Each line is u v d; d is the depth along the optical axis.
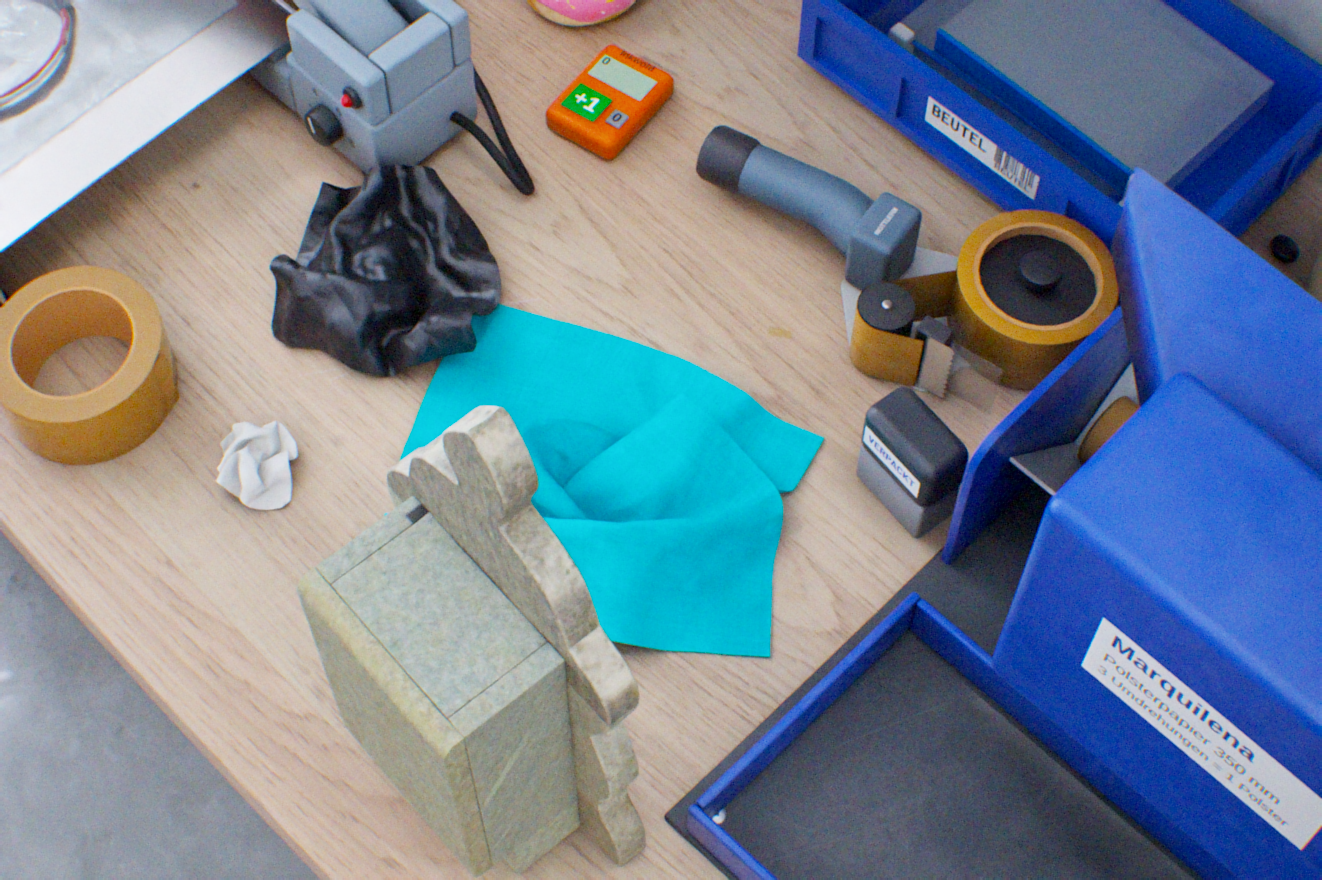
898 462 1.114
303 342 1.212
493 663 0.880
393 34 1.227
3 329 1.166
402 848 1.060
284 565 1.145
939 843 1.059
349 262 1.231
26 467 1.176
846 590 1.143
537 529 0.846
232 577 1.141
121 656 1.121
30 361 1.196
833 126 1.315
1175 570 0.815
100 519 1.159
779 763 1.082
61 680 2.074
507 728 0.890
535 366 1.214
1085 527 0.826
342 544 1.153
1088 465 0.842
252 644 1.120
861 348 1.195
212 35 1.274
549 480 1.127
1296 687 0.788
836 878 1.049
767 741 1.052
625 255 1.259
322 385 1.208
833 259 1.260
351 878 1.051
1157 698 0.863
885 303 1.176
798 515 1.167
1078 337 1.169
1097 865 1.053
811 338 1.229
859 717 1.096
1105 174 1.245
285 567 1.145
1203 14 1.295
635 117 1.293
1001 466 1.088
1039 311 1.188
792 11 1.366
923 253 1.261
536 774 0.960
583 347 1.221
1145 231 0.920
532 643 0.885
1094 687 0.901
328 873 1.053
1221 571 0.815
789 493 1.174
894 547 1.157
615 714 0.889
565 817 1.039
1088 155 1.246
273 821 1.078
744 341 1.228
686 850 1.062
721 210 1.278
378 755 1.009
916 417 1.115
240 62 1.262
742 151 1.245
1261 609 0.806
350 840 1.062
